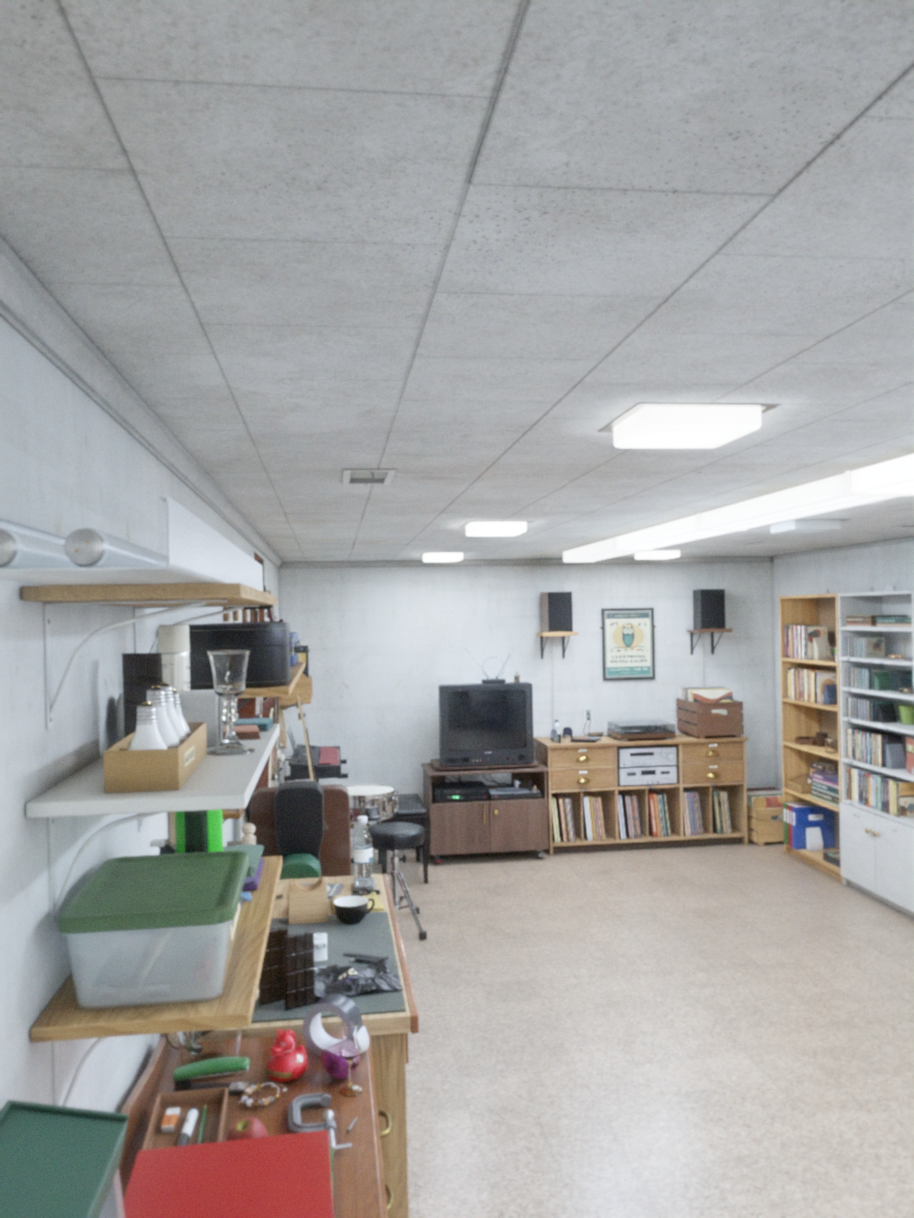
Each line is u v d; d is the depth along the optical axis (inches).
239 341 57.13
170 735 54.08
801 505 128.94
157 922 49.06
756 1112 132.55
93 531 34.32
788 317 54.54
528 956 194.52
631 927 211.10
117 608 68.94
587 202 38.71
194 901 51.62
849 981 178.25
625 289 49.26
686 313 53.42
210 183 36.35
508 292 49.37
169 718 57.03
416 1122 131.68
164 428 81.34
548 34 27.40
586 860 268.80
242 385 67.95
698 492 135.02
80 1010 49.36
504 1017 165.36
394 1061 85.23
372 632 285.96
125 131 32.37
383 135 32.99
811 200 38.94
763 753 301.90
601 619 294.89
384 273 46.27
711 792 283.62
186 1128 64.50
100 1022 47.83
